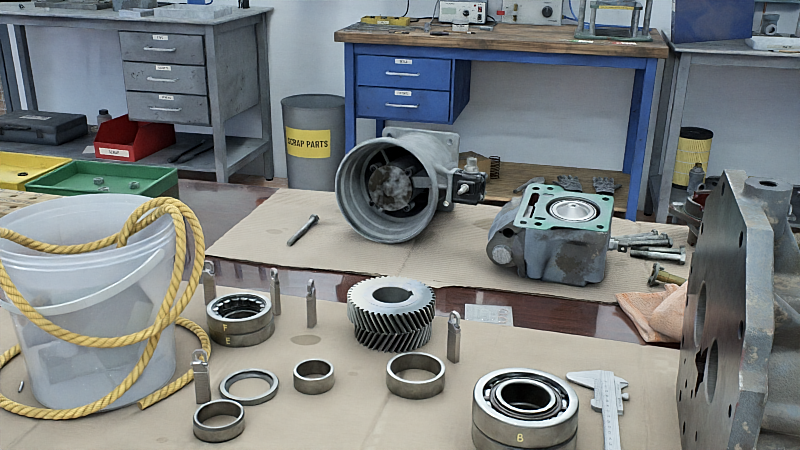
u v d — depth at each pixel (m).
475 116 3.712
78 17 3.288
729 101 3.427
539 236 1.130
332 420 0.838
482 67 3.620
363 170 1.377
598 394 0.884
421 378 0.919
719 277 0.696
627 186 3.397
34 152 3.655
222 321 0.965
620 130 3.580
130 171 1.635
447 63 3.072
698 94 3.446
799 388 0.612
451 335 0.943
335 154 3.620
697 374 0.757
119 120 3.727
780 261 0.686
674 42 2.915
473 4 3.345
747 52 2.773
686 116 3.492
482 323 1.049
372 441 0.806
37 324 0.763
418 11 3.594
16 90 4.245
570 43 2.898
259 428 0.823
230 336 0.971
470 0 3.372
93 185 1.588
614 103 3.543
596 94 3.547
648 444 0.813
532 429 0.746
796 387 0.612
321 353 0.968
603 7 2.974
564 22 3.465
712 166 3.545
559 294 1.153
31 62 4.160
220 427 0.792
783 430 0.611
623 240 1.245
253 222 1.406
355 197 1.365
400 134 1.462
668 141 2.987
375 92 3.183
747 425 0.570
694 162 3.312
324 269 1.225
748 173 3.520
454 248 1.310
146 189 1.491
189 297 0.851
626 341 1.033
